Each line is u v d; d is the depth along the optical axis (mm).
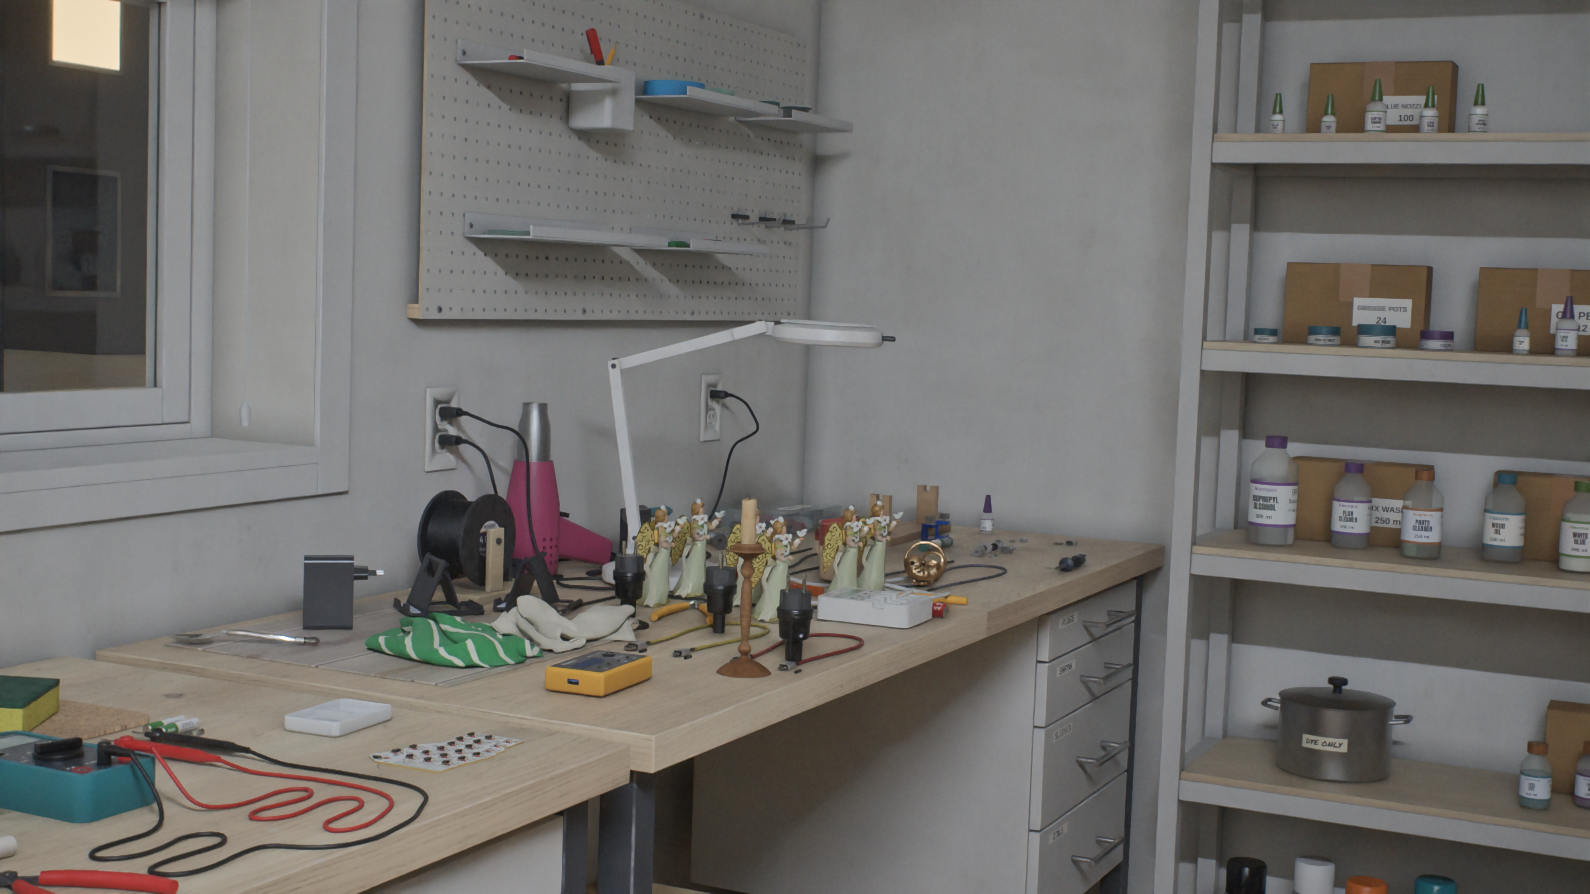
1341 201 3207
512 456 2794
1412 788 3001
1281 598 3285
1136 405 3378
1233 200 3244
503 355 2757
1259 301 3275
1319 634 3260
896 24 3539
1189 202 2996
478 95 2623
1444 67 3026
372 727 1779
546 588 2441
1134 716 3354
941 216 3520
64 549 2055
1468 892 3176
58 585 2051
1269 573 2974
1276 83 3244
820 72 3611
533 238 2572
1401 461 3187
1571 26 3039
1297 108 3231
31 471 1998
